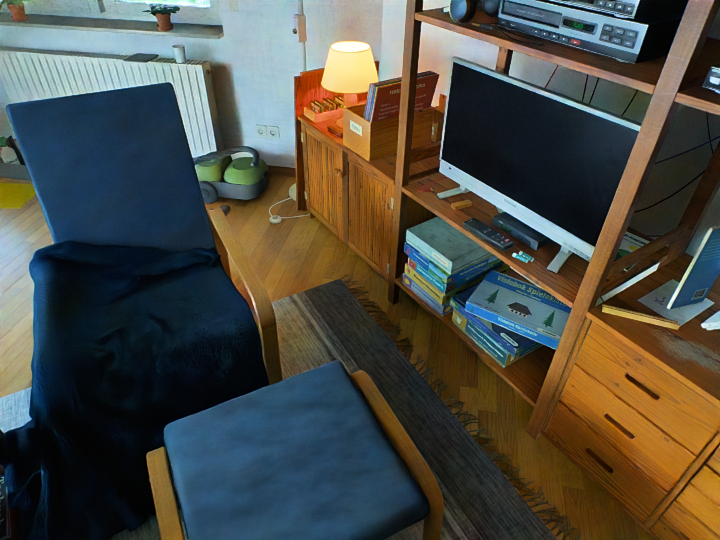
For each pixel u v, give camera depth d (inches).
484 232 65.96
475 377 79.38
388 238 87.58
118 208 72.51
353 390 57.80
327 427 53.57
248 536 44.99
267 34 110.23
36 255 69.61
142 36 116.22
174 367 61.30
